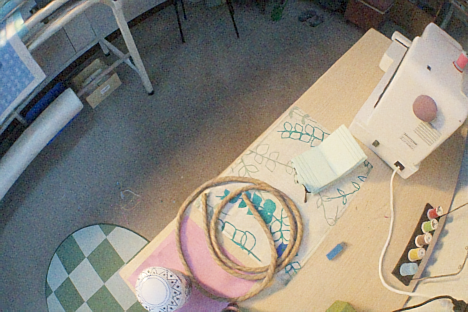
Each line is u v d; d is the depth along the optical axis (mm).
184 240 531
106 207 1339
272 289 478
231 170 601
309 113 668
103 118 1627
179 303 374
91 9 1646
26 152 1117
